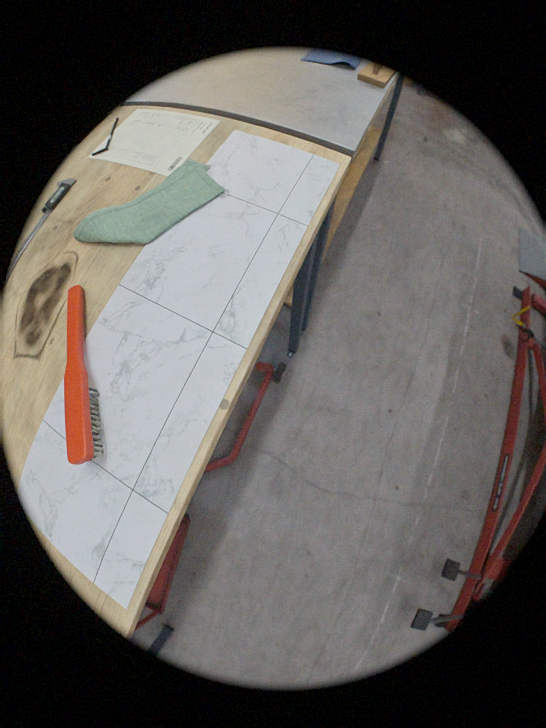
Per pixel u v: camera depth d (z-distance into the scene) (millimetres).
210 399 312
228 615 948
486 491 1085
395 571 1001
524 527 1033
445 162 1635
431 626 931
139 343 329
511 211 1546
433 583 985
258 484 1087
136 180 408
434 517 1058
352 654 907
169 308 342
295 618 951
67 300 327
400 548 1026
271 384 1199
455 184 1576
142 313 340
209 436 303
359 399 1188
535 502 1063
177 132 441
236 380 320
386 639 923
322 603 968
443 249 1421
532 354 1266
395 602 967
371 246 1409
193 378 318
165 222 365
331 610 960
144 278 354
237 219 382
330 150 430
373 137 1413
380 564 1009
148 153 426
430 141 1694
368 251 1399
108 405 308
